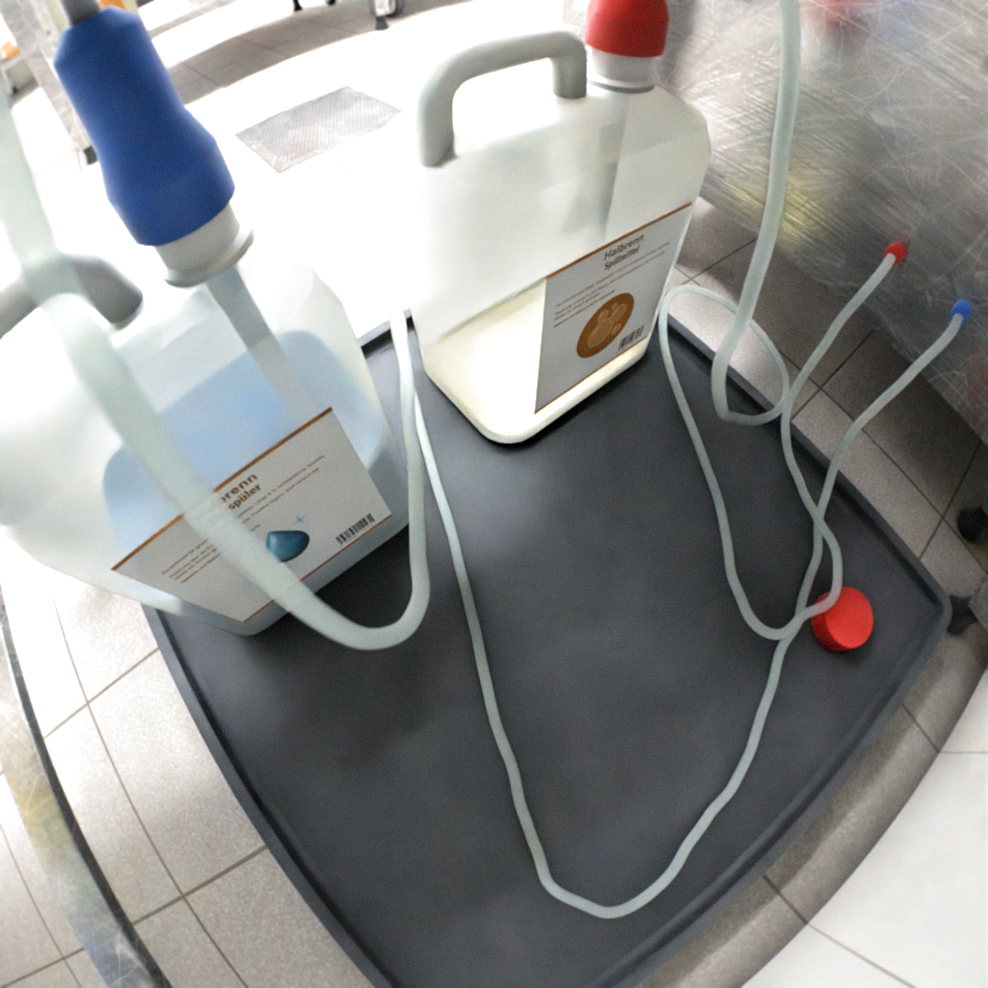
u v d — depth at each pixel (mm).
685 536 379
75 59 86
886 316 338
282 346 179
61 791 204
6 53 1184
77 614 400
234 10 1361
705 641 345
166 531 201
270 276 178
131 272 184
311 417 216
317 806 306
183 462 181
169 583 229
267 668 348
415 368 453
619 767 312
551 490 399
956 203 229
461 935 266
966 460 433
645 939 258
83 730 354
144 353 162
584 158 210
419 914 274
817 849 298
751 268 551
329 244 588
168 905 293
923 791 294
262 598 310
